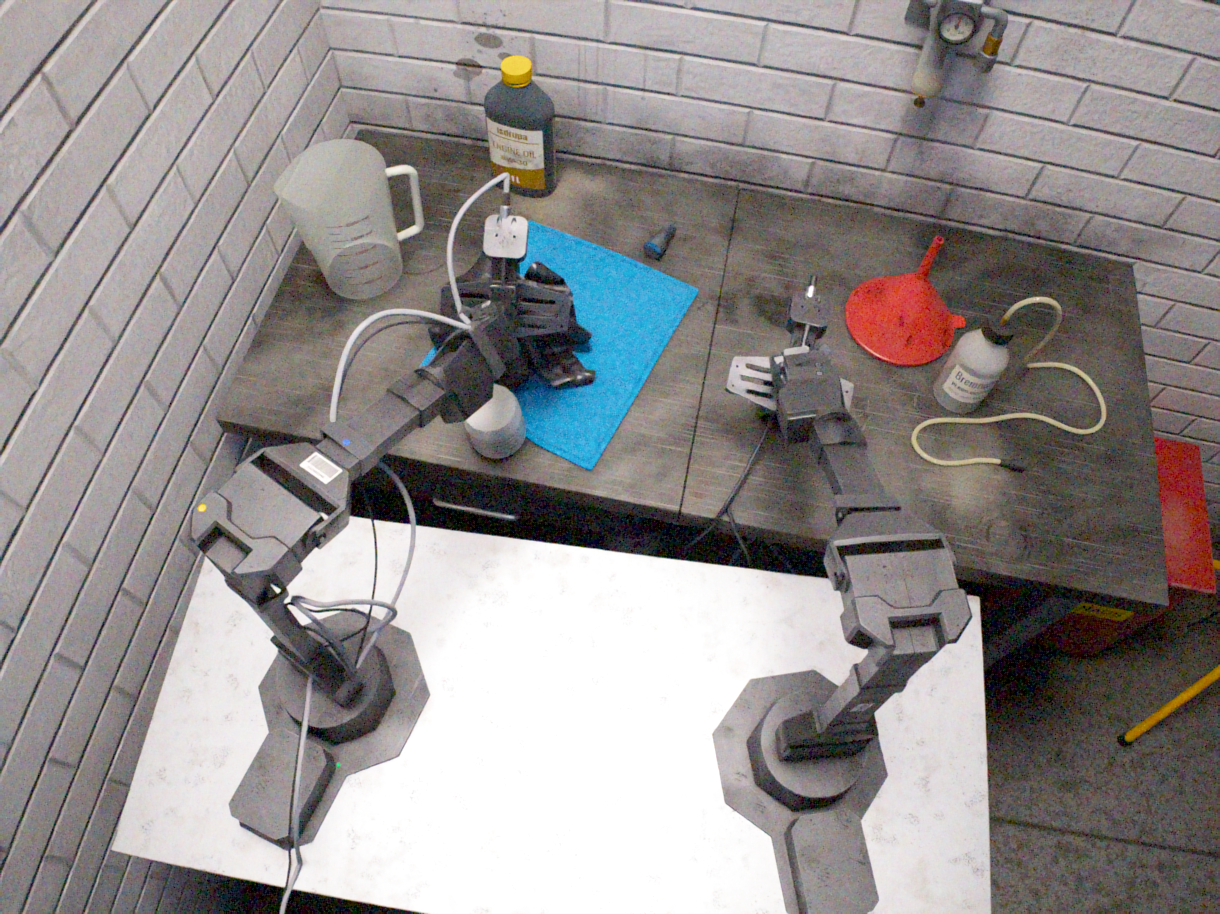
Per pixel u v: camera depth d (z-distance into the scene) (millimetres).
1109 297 1336
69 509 957
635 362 1253
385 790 1037
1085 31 1067
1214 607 2040
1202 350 1516
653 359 1256
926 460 1192
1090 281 1351
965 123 1235
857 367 1262
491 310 917
